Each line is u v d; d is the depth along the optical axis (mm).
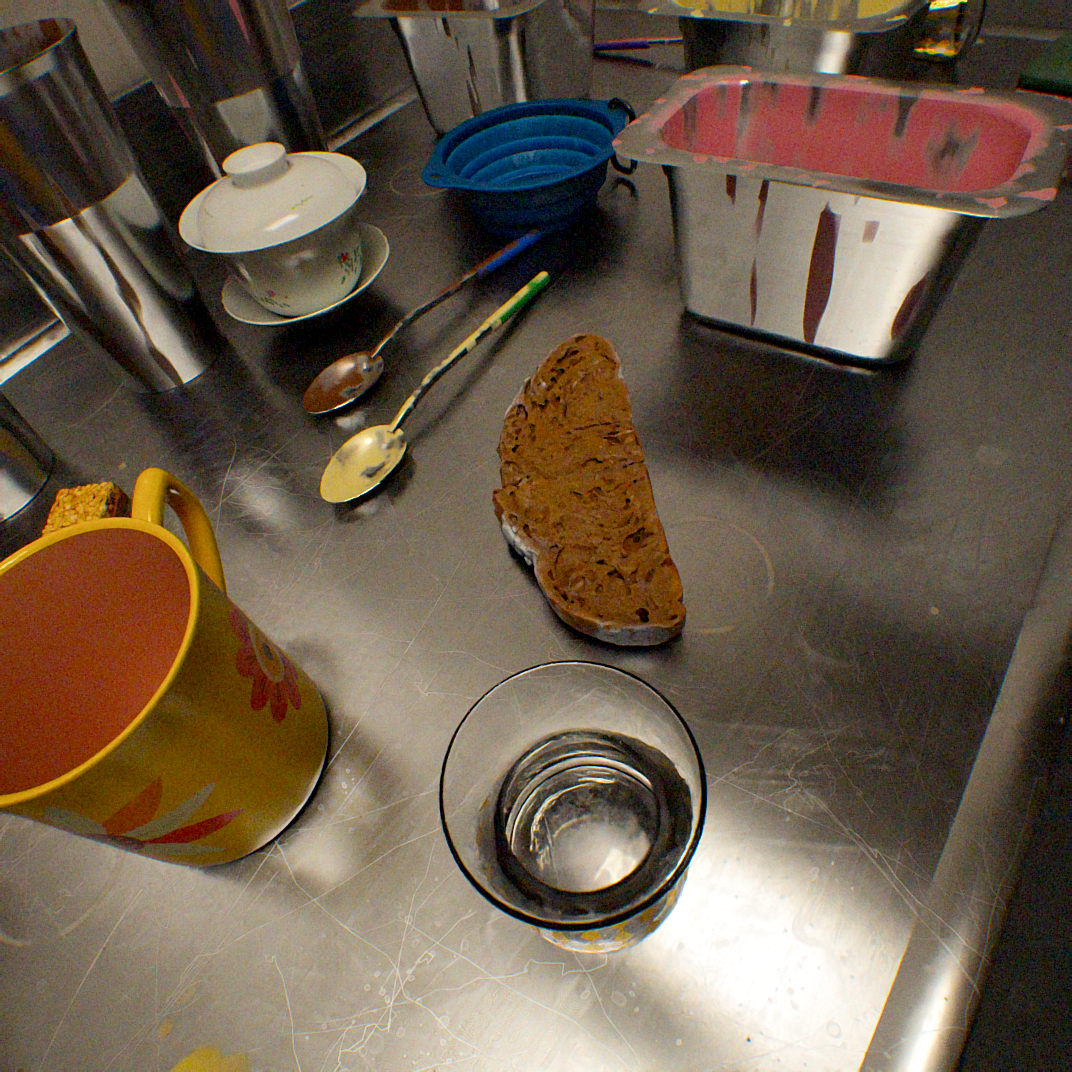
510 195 403
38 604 206
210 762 185
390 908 216
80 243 317
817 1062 176
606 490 287
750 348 344
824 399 315
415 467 331
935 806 208
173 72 356
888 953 187
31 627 207
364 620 283
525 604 275
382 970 205
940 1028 172
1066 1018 820
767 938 195
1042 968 855
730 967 192
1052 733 211
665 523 288
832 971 187
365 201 507
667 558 259
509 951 203
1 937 228
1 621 198
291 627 287
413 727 252
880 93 285
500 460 324
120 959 218
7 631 200
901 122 288
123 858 238
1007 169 264
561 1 464
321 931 215
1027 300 334
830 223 270
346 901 219
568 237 432
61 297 338
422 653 269
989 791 205
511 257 418
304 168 355
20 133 274
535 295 399
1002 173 266
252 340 419
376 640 276
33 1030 209
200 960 214
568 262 415
